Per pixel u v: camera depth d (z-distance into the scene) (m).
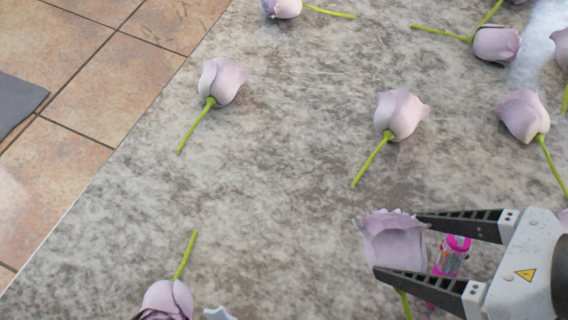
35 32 2.557
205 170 0.952
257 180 0.942
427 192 0.933
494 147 0.992
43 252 0.856
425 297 0.615
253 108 1.037
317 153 0.978
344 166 0.962
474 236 0.661
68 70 2.417
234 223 0.892
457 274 0.772
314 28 1.172
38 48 2.495
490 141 1.000
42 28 2.574
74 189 2.055
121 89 2.356
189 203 0.913
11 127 2.210
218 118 1.021
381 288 0.830
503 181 0.949
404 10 1.212
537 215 0.623
